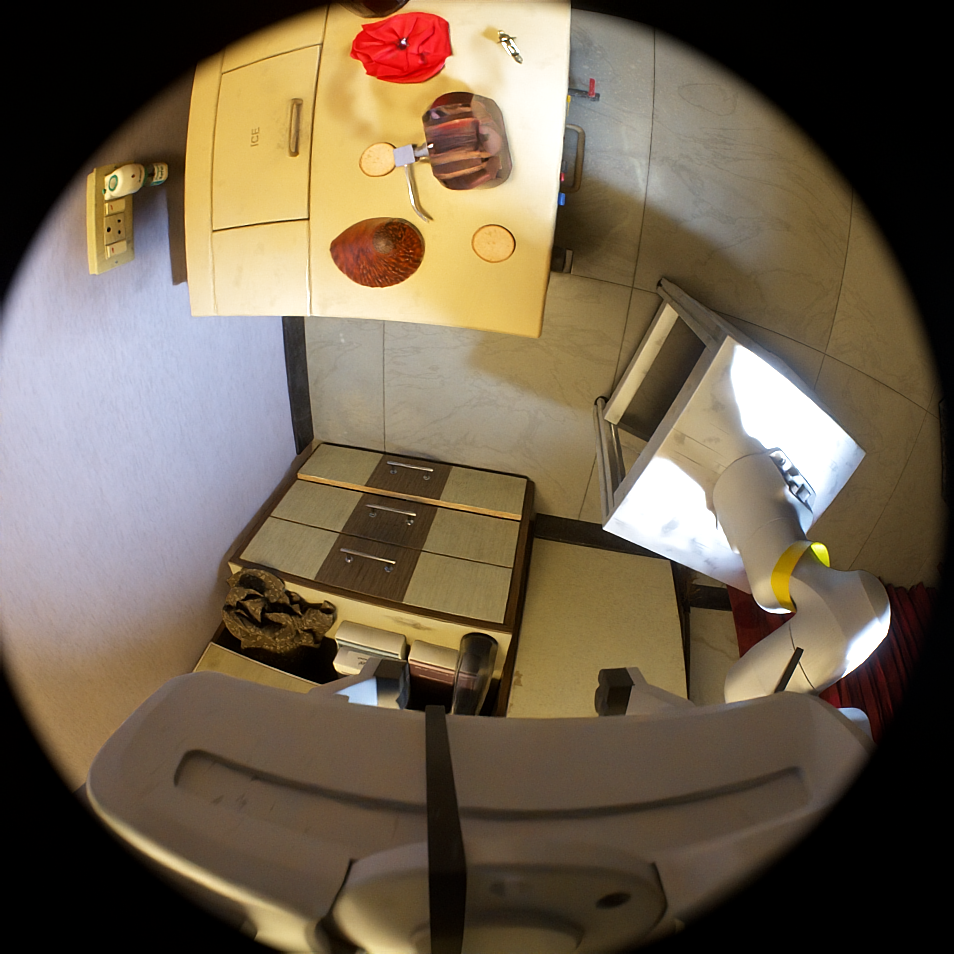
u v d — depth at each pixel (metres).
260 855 0.050
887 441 0.911
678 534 0.729
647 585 1.164
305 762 0.082
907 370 0.761
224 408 0.903
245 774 0.075
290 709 0.102
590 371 1.083
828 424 0.540
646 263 0.891
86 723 0.489
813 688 0.340
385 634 0.957
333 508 1.151
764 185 0.674
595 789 0.076
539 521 1.336
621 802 0.070
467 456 1.304
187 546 0.837
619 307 0.971
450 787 0.067
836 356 0.850
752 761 0.073
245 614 0.909
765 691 0.377
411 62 0.321
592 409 1.141
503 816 0.072
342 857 0.055
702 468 0.648
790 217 0.695
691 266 0.863
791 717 0.085
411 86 0.351
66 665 0.466
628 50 0.561
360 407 1.281
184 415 0.768
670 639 1.015
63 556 0.480
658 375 1.044
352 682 0.136
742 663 0.438
